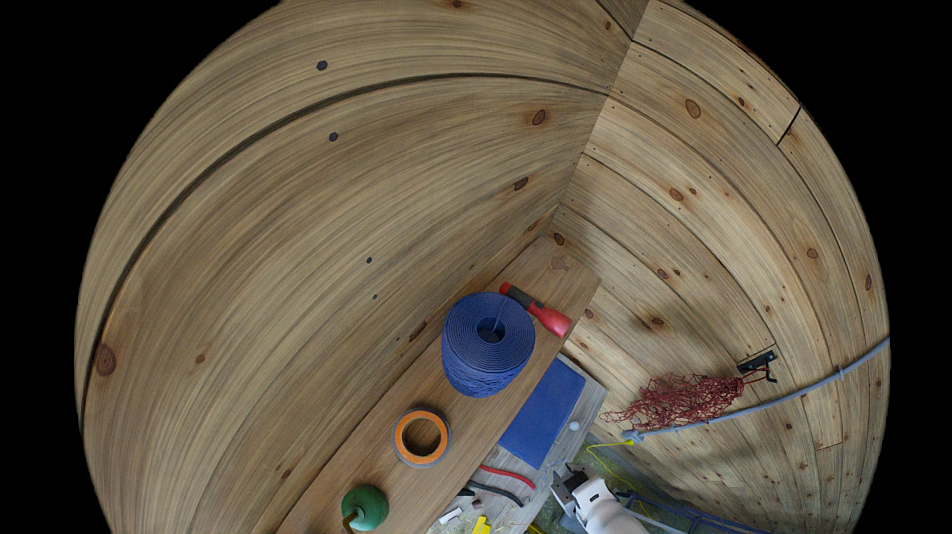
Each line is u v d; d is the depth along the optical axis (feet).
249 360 0.489
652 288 2.152
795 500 1.492
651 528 5.533
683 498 4.920
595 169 1.625
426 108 0.422
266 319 0.484
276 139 0.218
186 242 0.180
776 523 2.154
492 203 1.124
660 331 2.446
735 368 1.889
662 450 4.121
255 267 0.373
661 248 1.775
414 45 0.220
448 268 1.249
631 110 0.990
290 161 0.282
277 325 0.531
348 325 0.840
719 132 0.635
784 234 0.712
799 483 1.376
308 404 0.880
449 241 1.065
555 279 2.135
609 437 5.283
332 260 0.580
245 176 0.220
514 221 1.546
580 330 3.416
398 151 0.485
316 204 0.415
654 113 0.892
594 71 0.653
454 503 2.915
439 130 0.521
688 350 2.302
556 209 2.213
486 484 3.062
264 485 0.808
